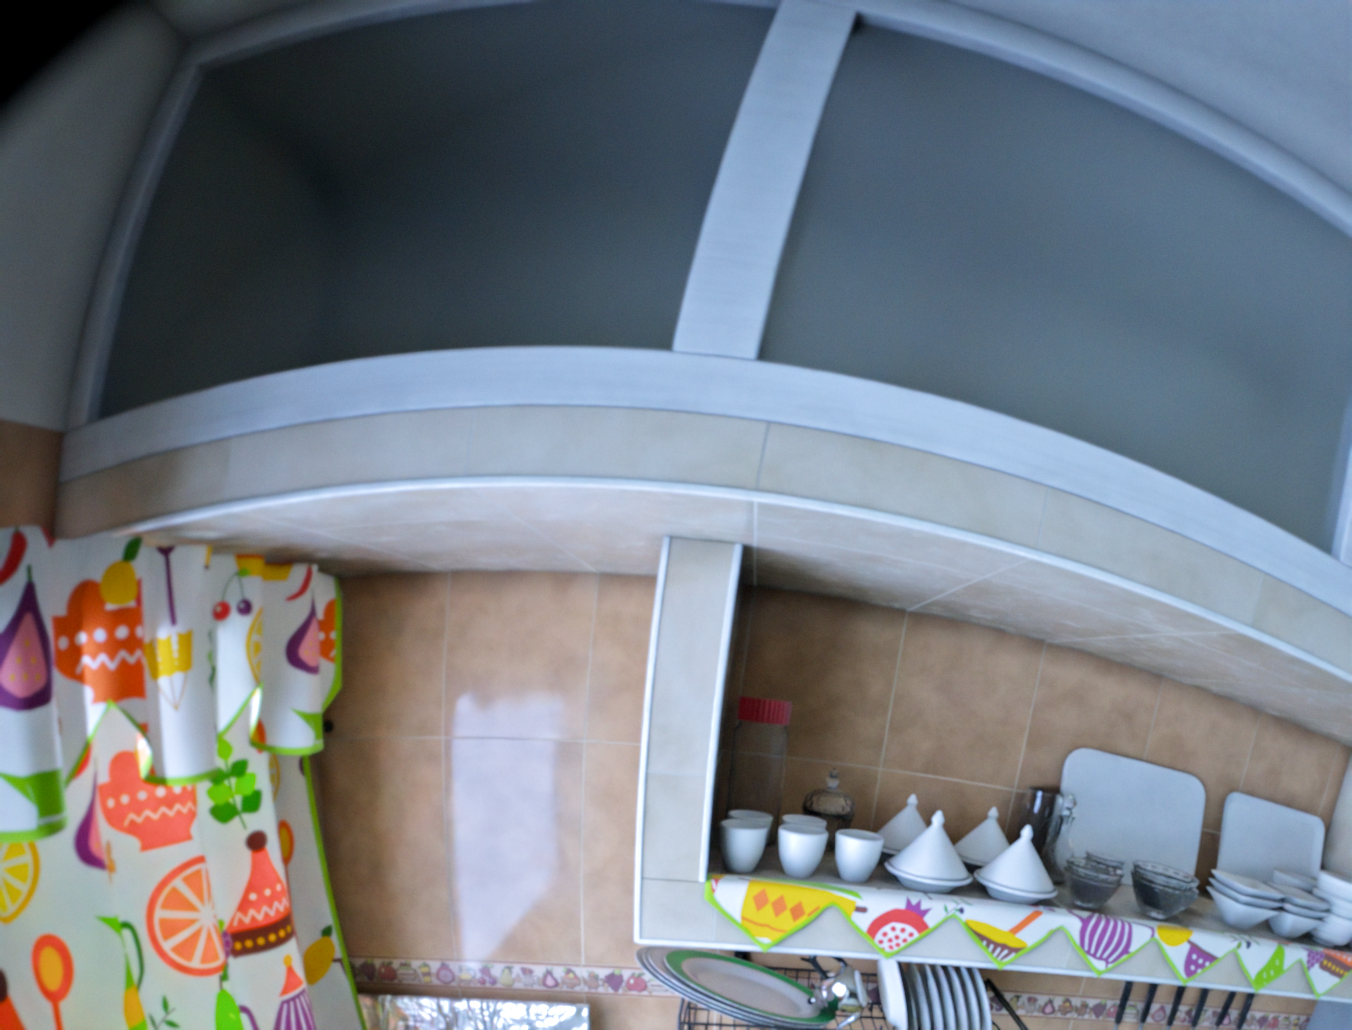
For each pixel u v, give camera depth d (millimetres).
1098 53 234
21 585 172
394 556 622
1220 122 283
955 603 846
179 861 509
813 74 233
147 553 305
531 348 334
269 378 262
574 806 1012
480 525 517
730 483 437
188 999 561
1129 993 1419
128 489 250
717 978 1106
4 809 225
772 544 617
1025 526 504
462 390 335
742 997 1087
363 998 1001
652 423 396
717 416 406
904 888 923
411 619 790
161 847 483
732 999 1038
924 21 205
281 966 739
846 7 187
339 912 969
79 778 327
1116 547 526
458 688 867
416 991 1079
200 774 453
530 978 1129
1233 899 1081
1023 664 1069
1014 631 1007
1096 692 1119
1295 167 312
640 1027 1230
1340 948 1185
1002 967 945
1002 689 1084
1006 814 1198
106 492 239
